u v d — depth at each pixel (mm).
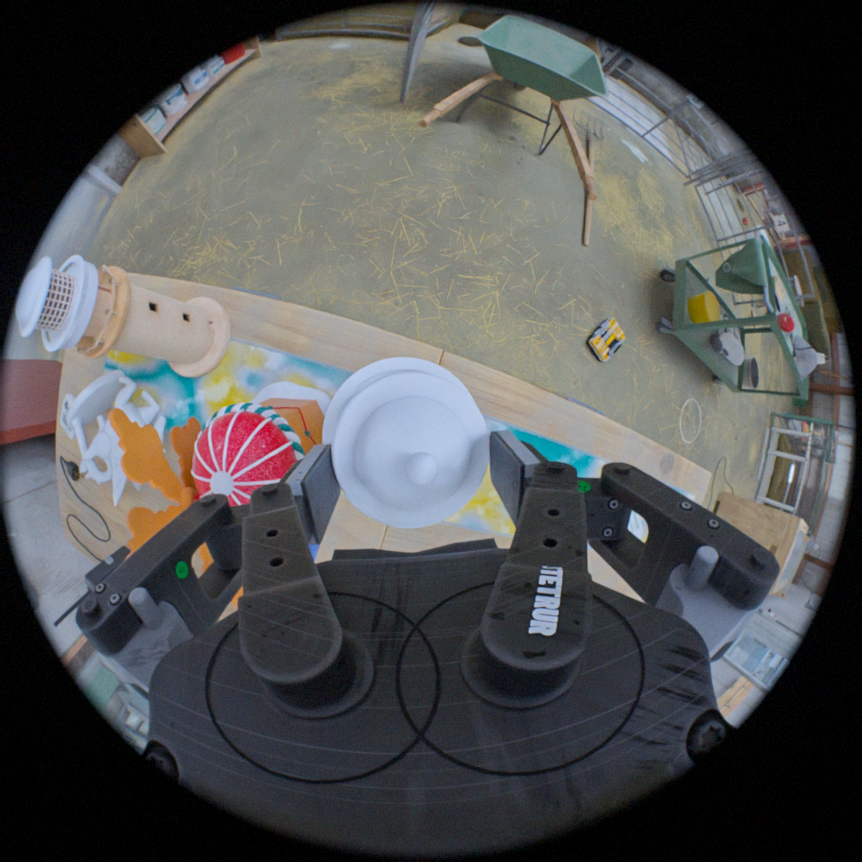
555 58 634
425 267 1207
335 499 115
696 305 1158
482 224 1214
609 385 1411
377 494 109
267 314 375
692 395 1538
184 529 57
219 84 739
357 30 724
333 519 425
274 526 52
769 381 1801
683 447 1571
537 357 1331
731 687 360
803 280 1376
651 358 1442
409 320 1228
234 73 734
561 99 738
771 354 1782
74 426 252
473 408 120
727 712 260
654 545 54
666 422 1514
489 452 125
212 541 68
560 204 1252
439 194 1165
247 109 878
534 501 56
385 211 1143
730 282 814
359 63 915
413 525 122
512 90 1091
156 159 811
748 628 866
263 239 1076
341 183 1089
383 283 1191
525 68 586
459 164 1151
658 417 1497
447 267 1220
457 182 1166
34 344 773
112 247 876
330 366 398
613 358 1397
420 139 1100
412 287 1211
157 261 978
